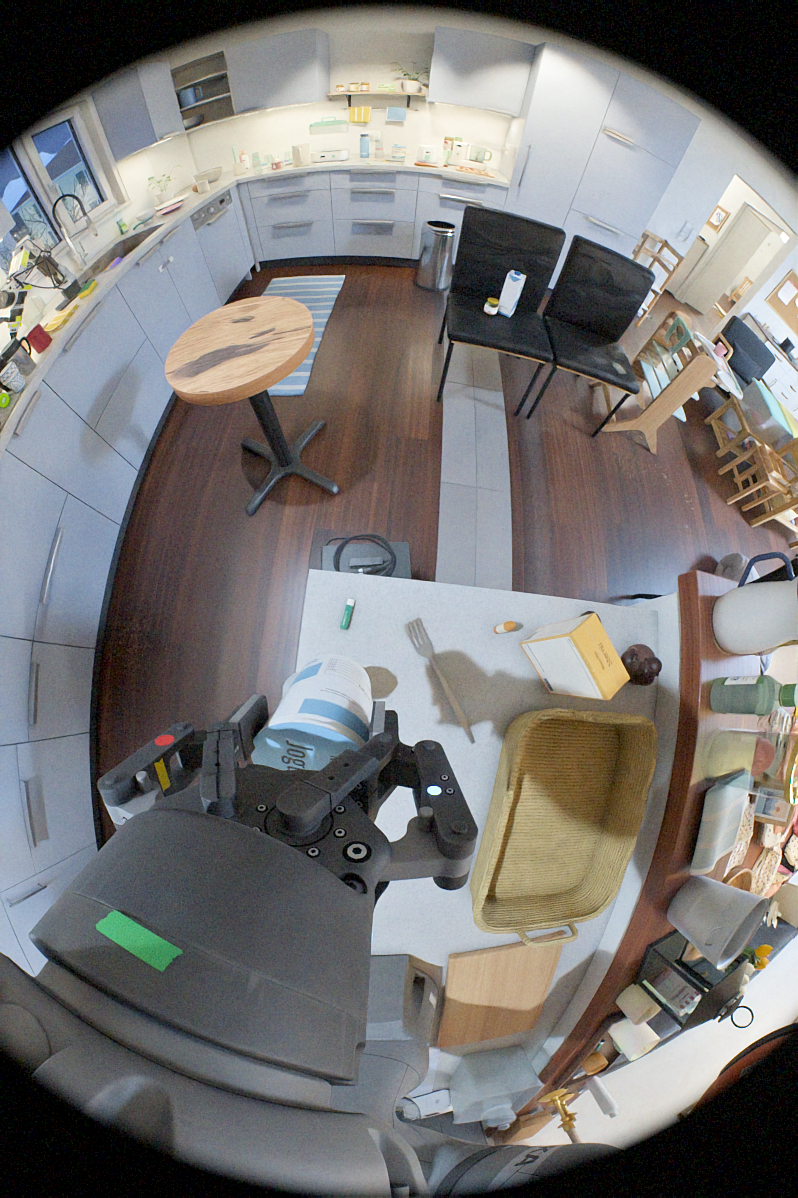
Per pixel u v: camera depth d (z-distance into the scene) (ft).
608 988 0.870
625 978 0.838
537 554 4.822
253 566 4.652
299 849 0.256
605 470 5.189
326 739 0.512
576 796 1.402
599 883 1.192
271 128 2.493
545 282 3.439
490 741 1.476
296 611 4.557
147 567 4.600
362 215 4.655
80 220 1.785
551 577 4.764
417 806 0.400
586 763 1.435
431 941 1.254
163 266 3.129
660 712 1.483
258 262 5.947
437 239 4.582
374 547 3.725
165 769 0.370
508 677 1.533
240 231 4.558
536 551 4.830
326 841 0.270
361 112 2.269
